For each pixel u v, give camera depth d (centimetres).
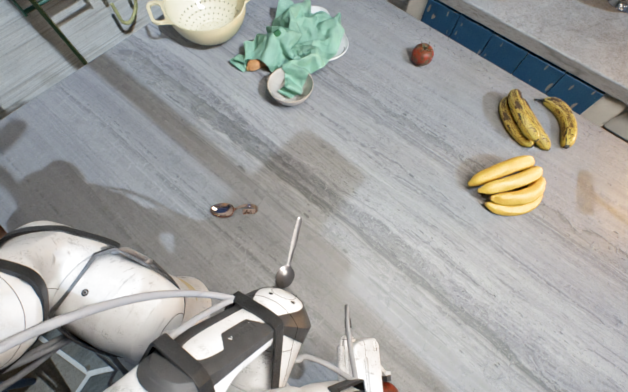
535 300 76.4
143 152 89.3
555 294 77.0
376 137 92.5
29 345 30.5
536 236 82.3
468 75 101.7
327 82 99.6
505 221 83.7
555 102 94.6
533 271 79.0
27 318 29.4
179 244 79.9
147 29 106.5
